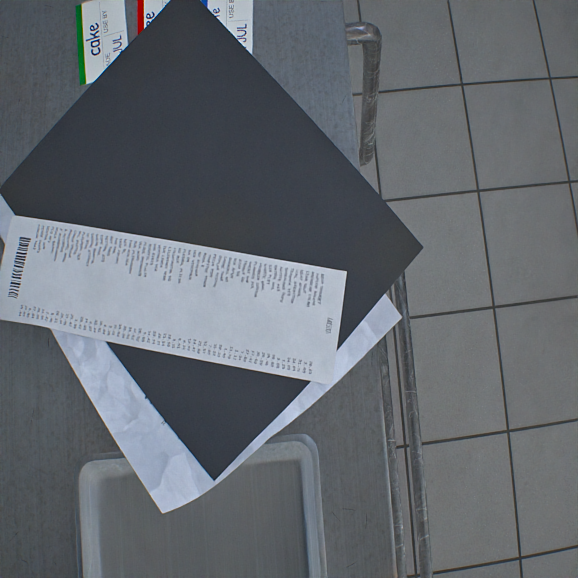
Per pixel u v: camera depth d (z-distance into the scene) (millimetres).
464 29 1656
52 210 621
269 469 568
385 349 1030
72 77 650
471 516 1425
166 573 553
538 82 1621
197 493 538
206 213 615
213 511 563
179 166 625
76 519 550
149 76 644
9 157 636
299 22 652
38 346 597
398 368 1495
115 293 602
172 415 572
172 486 538
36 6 670
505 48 1642
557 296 1513
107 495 568
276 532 557
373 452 569
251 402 573
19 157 635
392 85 1630
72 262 609
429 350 1500
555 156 1580
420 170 1584
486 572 1399
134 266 606
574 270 1523
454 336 1504
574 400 1464
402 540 973
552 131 1593
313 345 587
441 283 1529
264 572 551
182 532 560
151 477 539
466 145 1593
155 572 554
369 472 566
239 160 624
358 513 559
